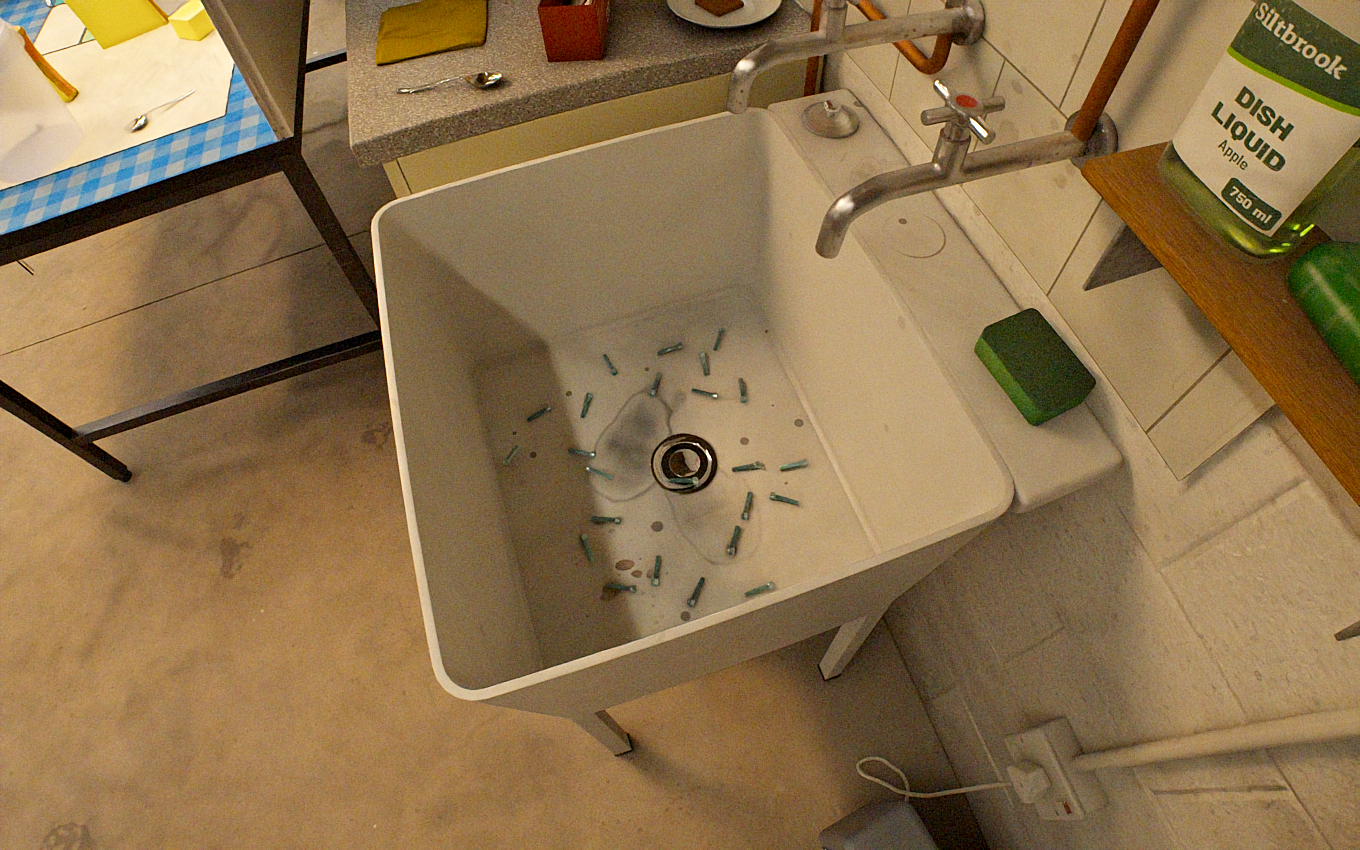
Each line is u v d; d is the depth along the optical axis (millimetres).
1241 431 445
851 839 923
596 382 1005
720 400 982
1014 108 574
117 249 2006
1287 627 450
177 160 1019
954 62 631
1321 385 295
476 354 1012
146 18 1242
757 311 1058
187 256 1964
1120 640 650
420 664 1334
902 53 661
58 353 1794
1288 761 474
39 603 1407
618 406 983
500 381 1013
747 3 883
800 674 1303
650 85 847
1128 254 421
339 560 1451
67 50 1254
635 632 822
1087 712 737
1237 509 474
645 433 960
